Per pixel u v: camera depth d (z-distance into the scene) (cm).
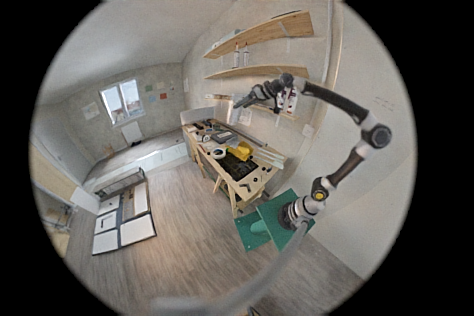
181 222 81.5
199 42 87.4
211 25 50.9
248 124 97.1
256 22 24.9
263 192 114.7
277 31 19.9
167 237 62.5
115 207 65.7
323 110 32.3
